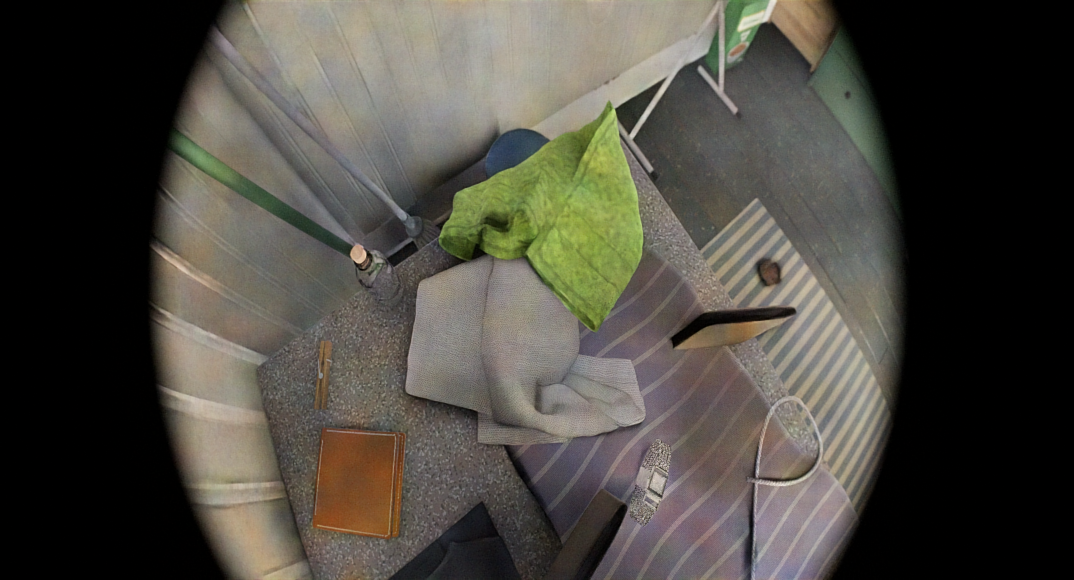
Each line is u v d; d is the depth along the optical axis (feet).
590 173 1.555
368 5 2.506
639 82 5.497
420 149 3.926
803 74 5.884
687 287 1.487
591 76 4.774
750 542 1.187
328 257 3.102
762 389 1.356
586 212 1.478
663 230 1.574
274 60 2.339
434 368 1.383
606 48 4.519
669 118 5.511
